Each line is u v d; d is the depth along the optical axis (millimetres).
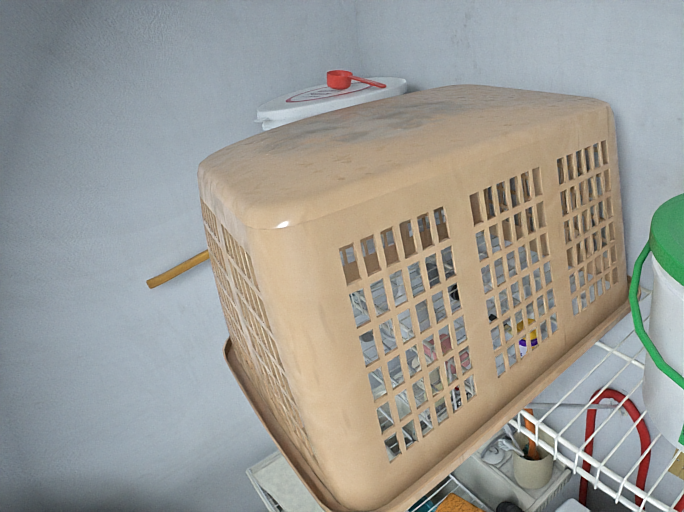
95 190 625
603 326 549
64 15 585
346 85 675
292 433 388
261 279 267
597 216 481
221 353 892
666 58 460
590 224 475
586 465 931
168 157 662
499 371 1065
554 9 526
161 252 710
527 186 711
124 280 681
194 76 648
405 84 695
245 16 667
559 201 423
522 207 385
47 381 692
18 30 577
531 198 392
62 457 751
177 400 825
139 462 819
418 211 306
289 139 388
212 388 894
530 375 467
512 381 445
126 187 640
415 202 302
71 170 611
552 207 417
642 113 516
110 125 613
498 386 430
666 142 512
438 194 315
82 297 662
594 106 436
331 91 684
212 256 415
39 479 754
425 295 331
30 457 733
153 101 628
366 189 275
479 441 402
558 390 918
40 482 757
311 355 283
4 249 617
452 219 330
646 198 567
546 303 453
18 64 580
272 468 966
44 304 650
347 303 284
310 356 284
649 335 403
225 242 330
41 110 591
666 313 345
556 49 557
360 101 611
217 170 333
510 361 1005
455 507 864
